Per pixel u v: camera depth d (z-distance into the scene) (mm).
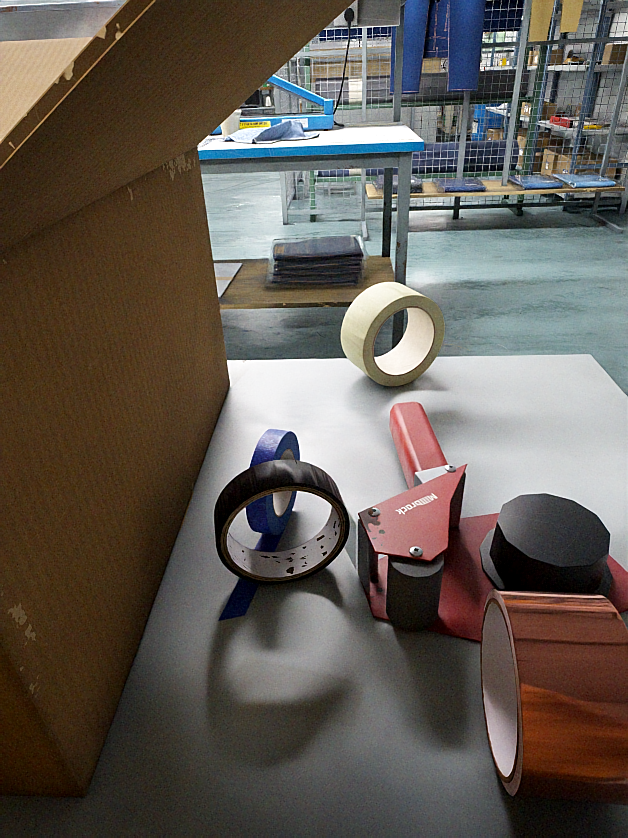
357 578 389
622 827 257
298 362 681
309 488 348
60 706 252
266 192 5437
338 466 500
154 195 386
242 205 4950
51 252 249
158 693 323
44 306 243
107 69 122
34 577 232
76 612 268
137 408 349
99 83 126
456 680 322
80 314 276
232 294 2312
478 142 4096
